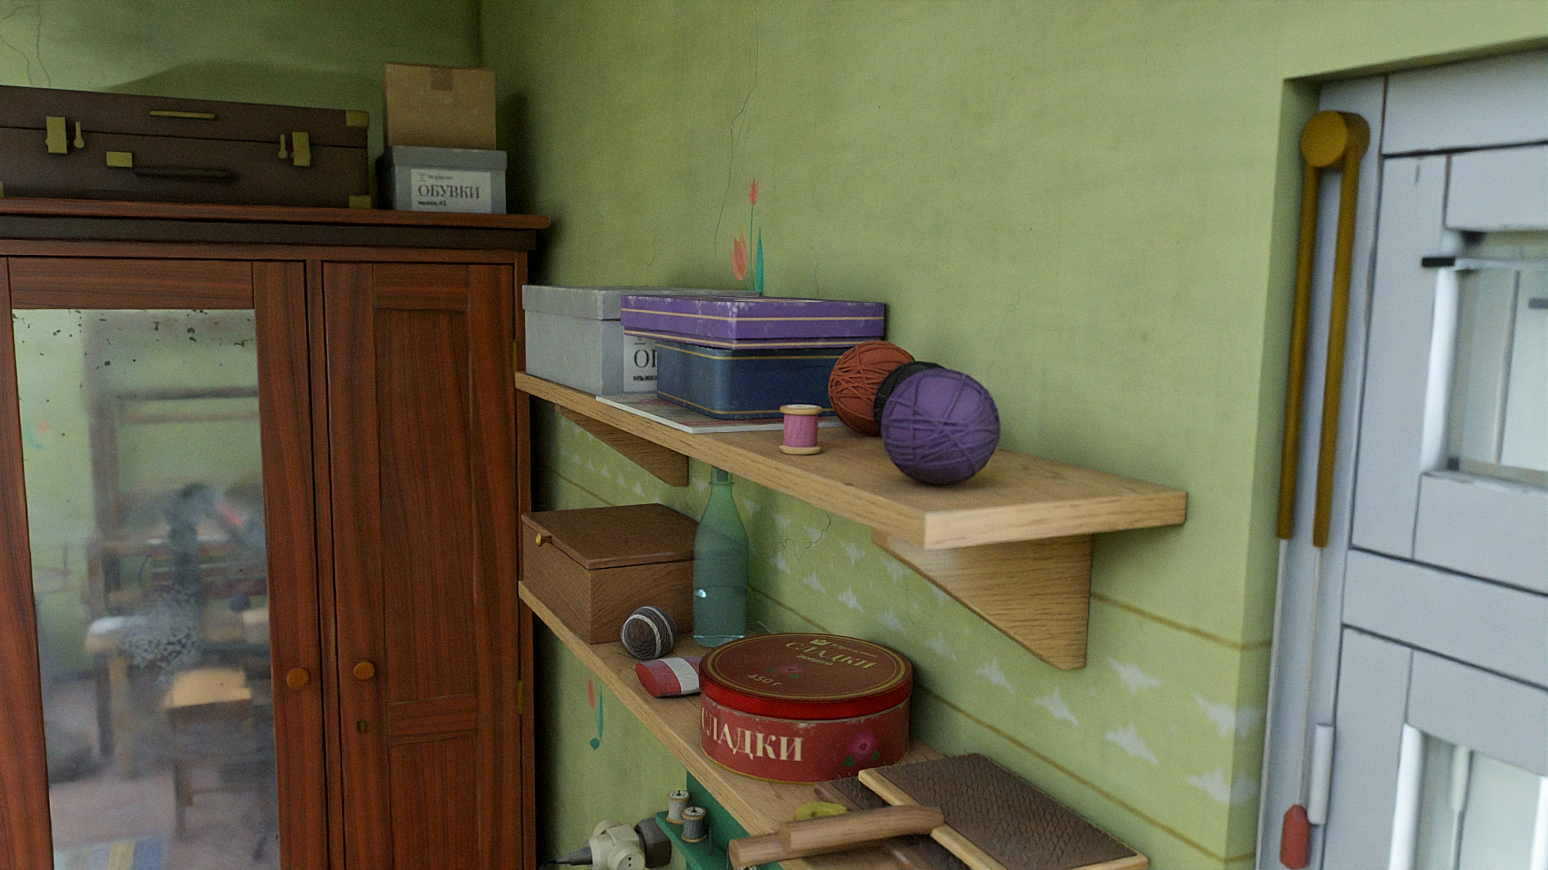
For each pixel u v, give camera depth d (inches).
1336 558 28.12
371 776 80.77
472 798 84.26
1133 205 31.93
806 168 48.71
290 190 77.43
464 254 78.71
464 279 78.94
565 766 87.21
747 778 39.32
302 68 95.36
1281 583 29.01
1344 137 26.46
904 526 28.08
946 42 39.36
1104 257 33.04
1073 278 34.25
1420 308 25.88
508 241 79.27
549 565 57.98
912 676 41.16
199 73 92.34
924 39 40.52
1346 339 27.58
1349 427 27.63
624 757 74.39
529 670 84.52
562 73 79.37
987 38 37.35
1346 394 27.66
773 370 42.26
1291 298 28.48
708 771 40.10
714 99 56.82
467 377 80.12
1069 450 34.77
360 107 97.59
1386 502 26.85
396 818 82.14
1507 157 24.03
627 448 60.56
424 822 83.02
